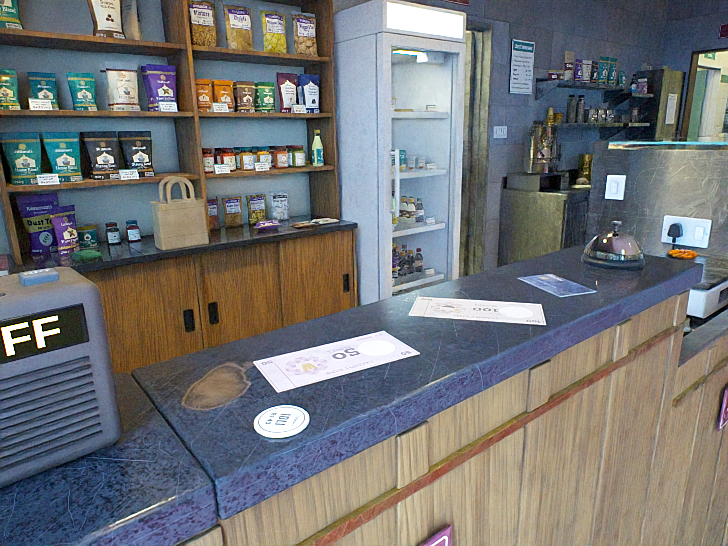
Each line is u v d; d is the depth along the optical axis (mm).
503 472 517
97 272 2007
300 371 423
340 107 2764
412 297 607
